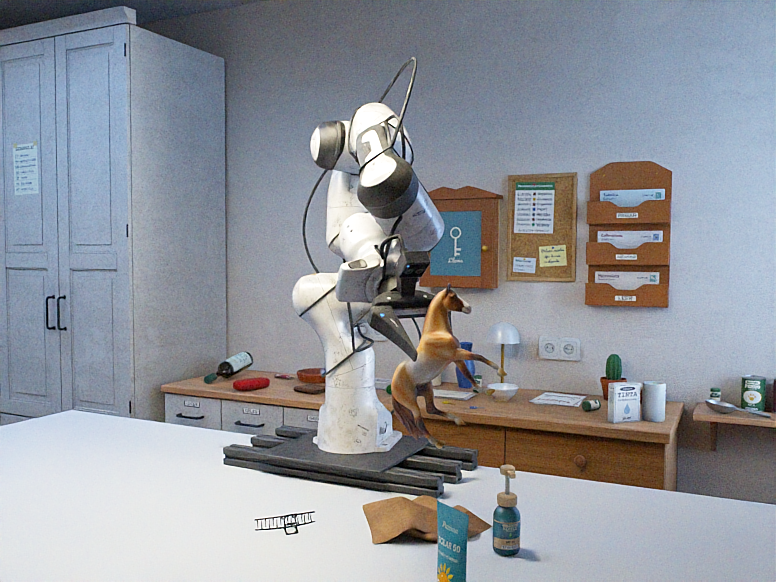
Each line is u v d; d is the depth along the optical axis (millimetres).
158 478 1576
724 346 2530
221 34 3390
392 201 1170
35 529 1280
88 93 2945
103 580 1083
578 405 2507
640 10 2593
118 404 2963
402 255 1110
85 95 2952
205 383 3026
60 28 2981
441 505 924
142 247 2951
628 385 2265
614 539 1249
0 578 1085
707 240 2536
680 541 1240
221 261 3397
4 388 3252
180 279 3155
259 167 3334
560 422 2278
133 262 2910
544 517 1354
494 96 2841
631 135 2628
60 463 1681
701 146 2529
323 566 1138
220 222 3382
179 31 3496
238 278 3417
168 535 1258
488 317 2897
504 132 2831
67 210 3023
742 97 2466
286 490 1502
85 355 3025
